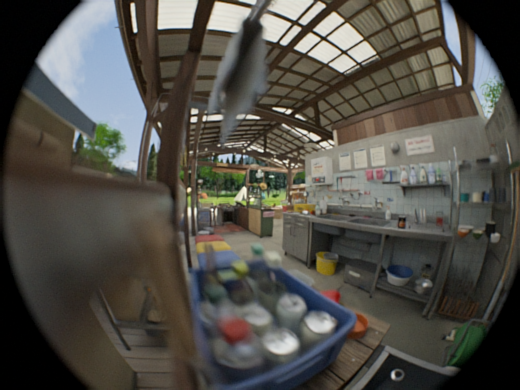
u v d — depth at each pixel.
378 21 0.770
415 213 1.062
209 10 0.217
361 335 0.217
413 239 1.193
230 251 1.474
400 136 1.342
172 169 0.382
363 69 1.866
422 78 1.367
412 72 1.347
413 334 0.459
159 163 0.363
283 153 7.520
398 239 1.377
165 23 0.695
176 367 0.126
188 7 0.614
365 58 1.687
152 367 0.351
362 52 1.539
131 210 0.096
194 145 3.543
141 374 0.258
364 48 1.422
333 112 3.702
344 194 2.203
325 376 0.134
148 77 1.122
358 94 2.696
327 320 0.204
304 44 1.510
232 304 0.212
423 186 1.123
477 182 0.497
